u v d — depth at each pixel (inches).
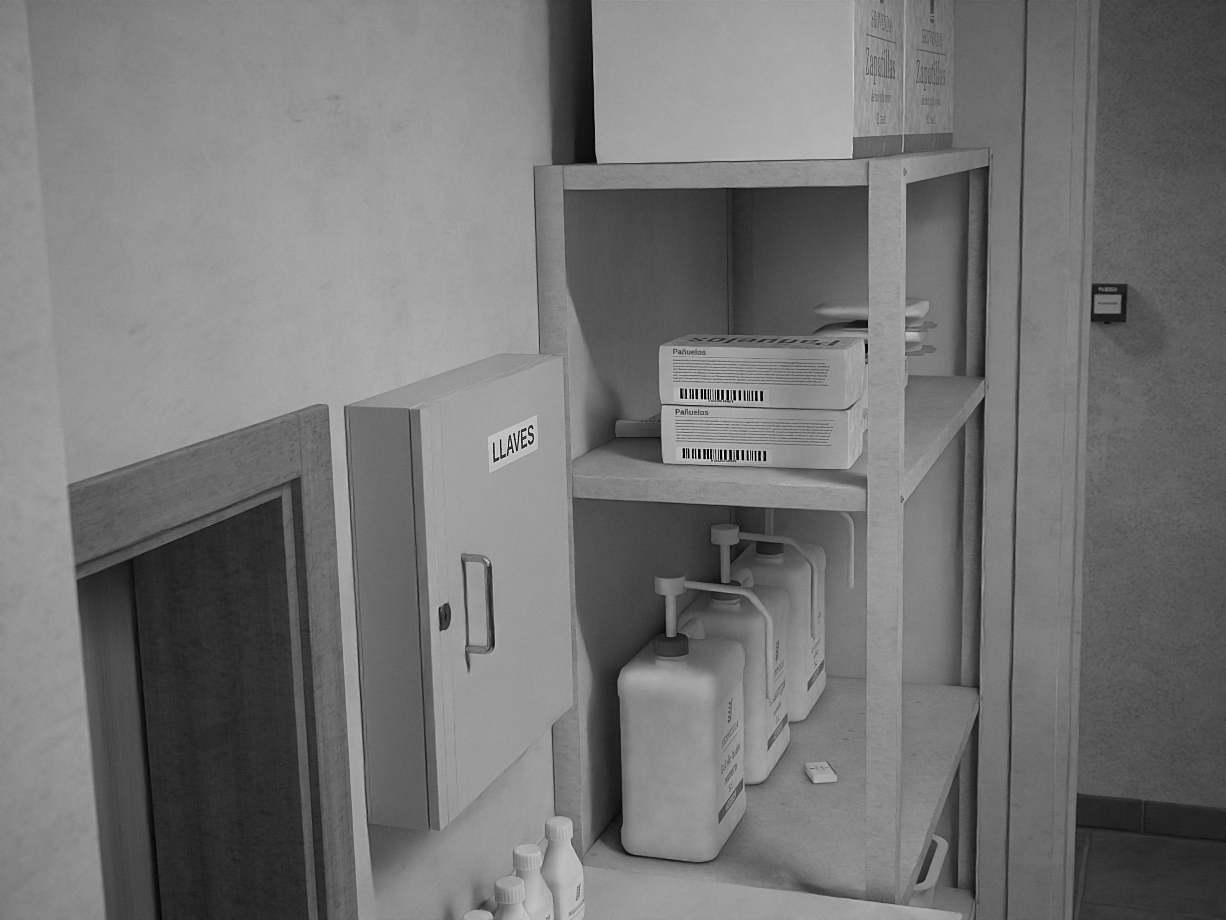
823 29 70.69
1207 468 157.39
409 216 63.00
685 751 81.88
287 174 54.34
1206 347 155.38
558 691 71.82
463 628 61.90
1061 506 105.47
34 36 42.22
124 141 45.96
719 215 104.83
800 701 102.10
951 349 106.23
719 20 71.94
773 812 89.07
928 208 105.03
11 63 23.87
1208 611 159.84
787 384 76.45
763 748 92.47
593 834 86.21
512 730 66.93
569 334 79.97
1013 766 109.63
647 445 83.88
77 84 43.92
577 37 79.44
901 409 71.94
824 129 71.48
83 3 44.03
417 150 63.43
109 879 56.92
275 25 53.28
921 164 75.29
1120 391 158.63
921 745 98.22
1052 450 104.95
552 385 69.71
